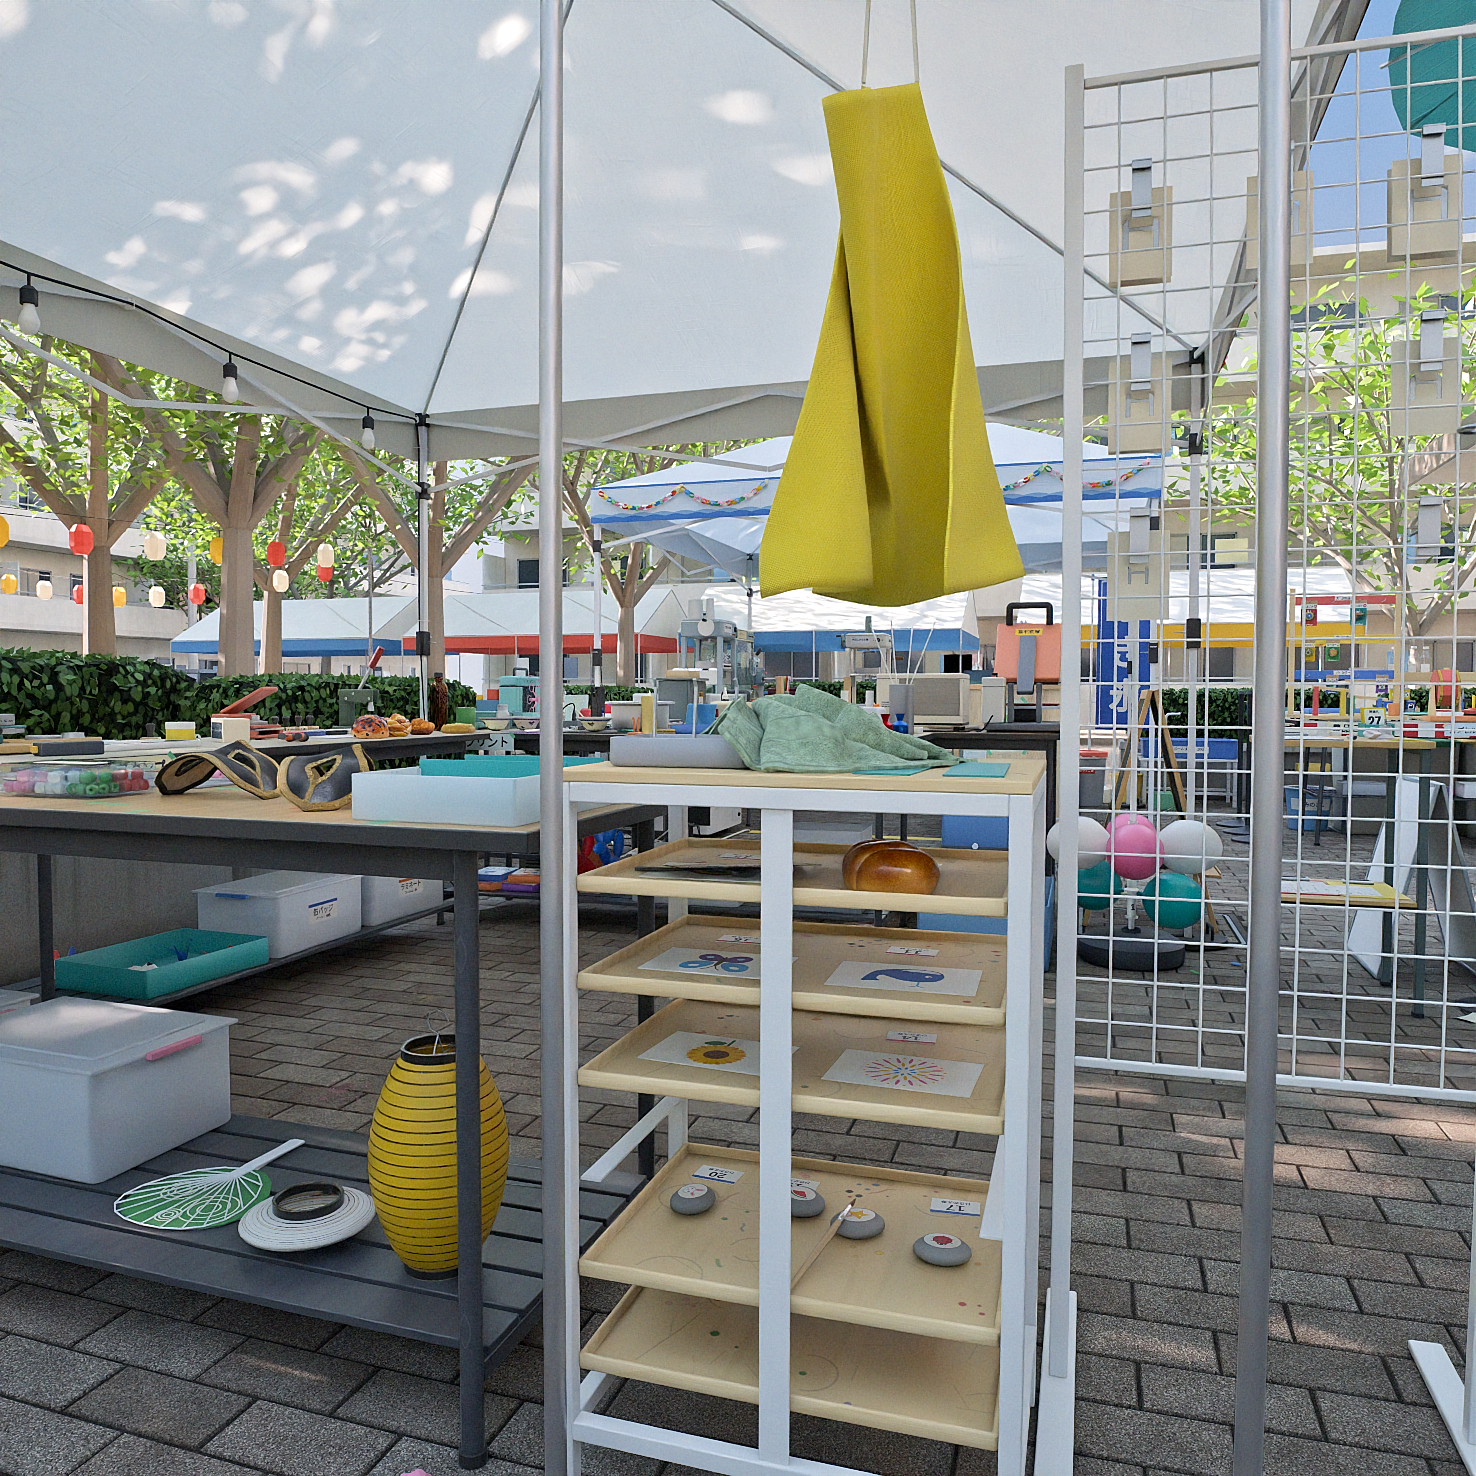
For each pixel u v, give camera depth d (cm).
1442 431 119.3
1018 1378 96.6
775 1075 103.0
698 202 334.0
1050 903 344.1
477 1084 116.7
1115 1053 256.5
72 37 232.4
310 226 317.1
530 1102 225.1
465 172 328.6
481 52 288.3
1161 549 126.1
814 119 307.4
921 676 408.3
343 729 367.1
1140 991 310.5
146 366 322.6
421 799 115.5
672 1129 140.5
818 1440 122.3
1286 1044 262.4
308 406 391.1
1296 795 680.9
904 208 100.1
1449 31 115.2
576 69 305.2
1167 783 888.7
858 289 95.0
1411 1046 120.0
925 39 241.7
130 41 239.3
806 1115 218.8
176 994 259.8
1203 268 304.1
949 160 311.0
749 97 303.8
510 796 112.3
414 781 115.7
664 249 353.8
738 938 130.3
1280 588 84.3
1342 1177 189.2
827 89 299.9
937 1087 108.2
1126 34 209.2
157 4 234.4
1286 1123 213.7
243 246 313.7
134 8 233.0
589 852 412.9
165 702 371.7
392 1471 116.7
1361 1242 166.4
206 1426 123.5
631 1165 195.1
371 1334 142.4
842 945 127.1
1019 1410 96.7
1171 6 196.0
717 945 127.0
